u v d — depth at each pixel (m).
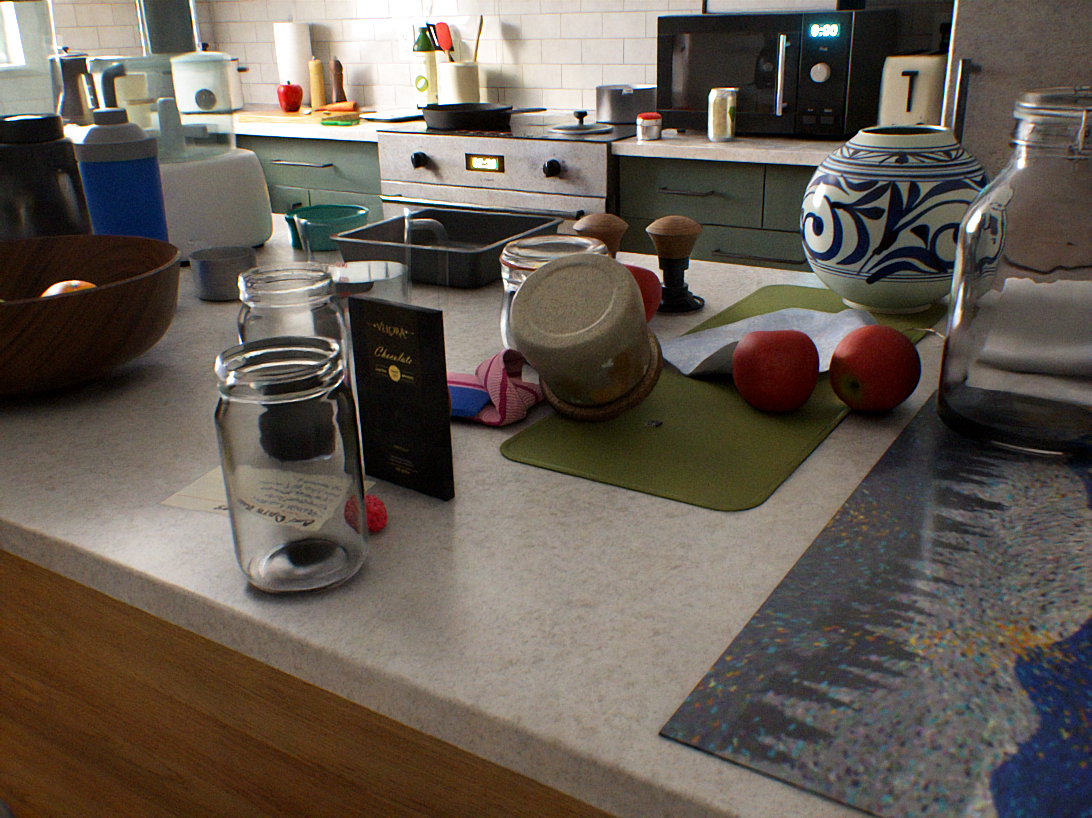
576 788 0.467
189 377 0.952
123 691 1.281
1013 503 0.667
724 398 0.860
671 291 1.106
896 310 1.074
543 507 0.684
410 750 0.995
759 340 0.804
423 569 0.611
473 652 0.531
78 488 0.731
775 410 0.816
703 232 2.521
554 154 2.624
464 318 1.112
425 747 0.980
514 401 0.809
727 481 0.710
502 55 3.350
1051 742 0.452
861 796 0.425
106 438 0.818
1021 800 0.420
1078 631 0.531
